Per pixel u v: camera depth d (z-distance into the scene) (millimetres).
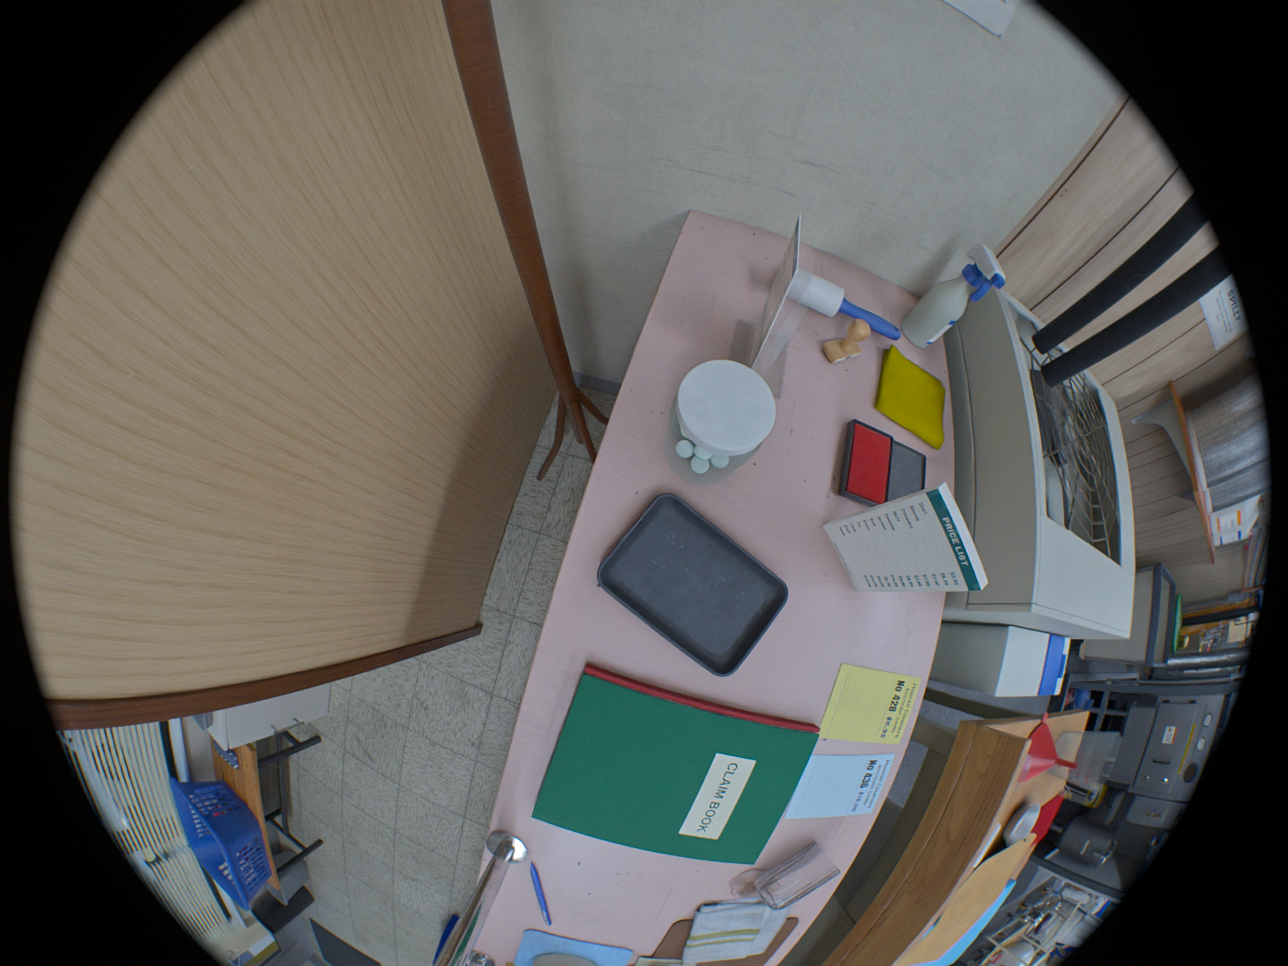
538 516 1282
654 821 321
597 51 276
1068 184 146
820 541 422
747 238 536
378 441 506
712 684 382
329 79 121
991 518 380
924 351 501
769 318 371
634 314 911
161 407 136
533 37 247
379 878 838
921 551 274
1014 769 221
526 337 930
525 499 1294
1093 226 161
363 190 277
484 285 647
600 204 588
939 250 421
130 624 99
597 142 449
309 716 926
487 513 1032
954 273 444
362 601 539
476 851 956
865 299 518
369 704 1084
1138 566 820
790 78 262
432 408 631
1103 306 199
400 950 659
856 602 406
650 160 470
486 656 1163
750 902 298
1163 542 524
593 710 353
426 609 787
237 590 266
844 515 430
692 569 407
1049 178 166
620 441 442
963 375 484
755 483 436
